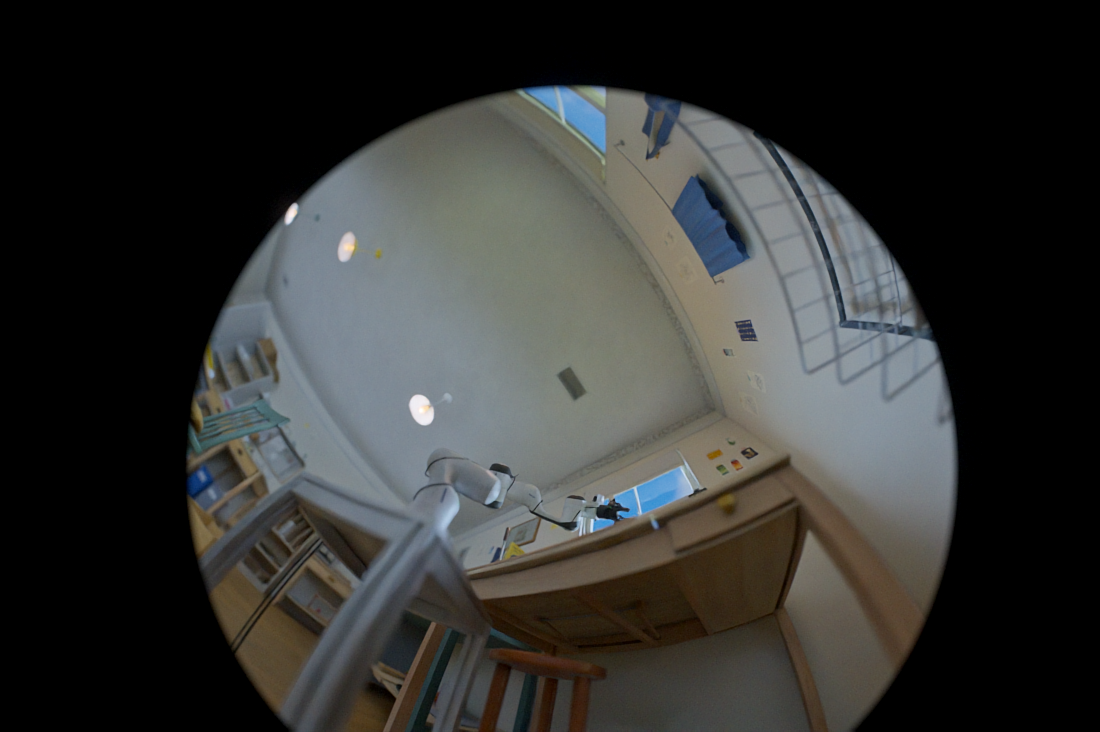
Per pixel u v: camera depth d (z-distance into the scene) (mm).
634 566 377
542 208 1047
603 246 1216
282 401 1580
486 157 697
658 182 446
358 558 384
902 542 213
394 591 152
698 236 519
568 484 2428
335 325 1594
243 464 808
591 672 357
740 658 479
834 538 167
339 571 1727
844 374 343
